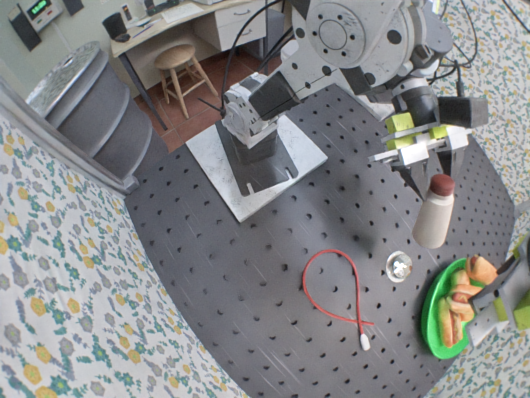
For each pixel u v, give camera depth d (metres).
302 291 0.361
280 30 1.385
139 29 0.739
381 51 0.082
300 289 0.366
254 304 0.354
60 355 0.075
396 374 0.275
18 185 0.119
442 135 0.181
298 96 0.170
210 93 1.478
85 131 0.575
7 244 0.079
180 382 0.188
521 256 0.064
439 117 0.158
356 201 0.419
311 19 0.089
